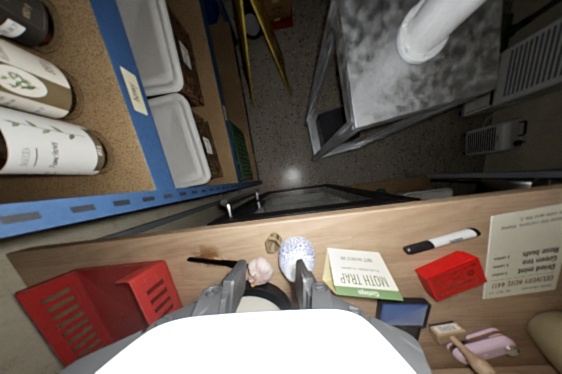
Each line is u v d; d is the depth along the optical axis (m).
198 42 0.530
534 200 0.225
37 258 0.289
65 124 0.199
